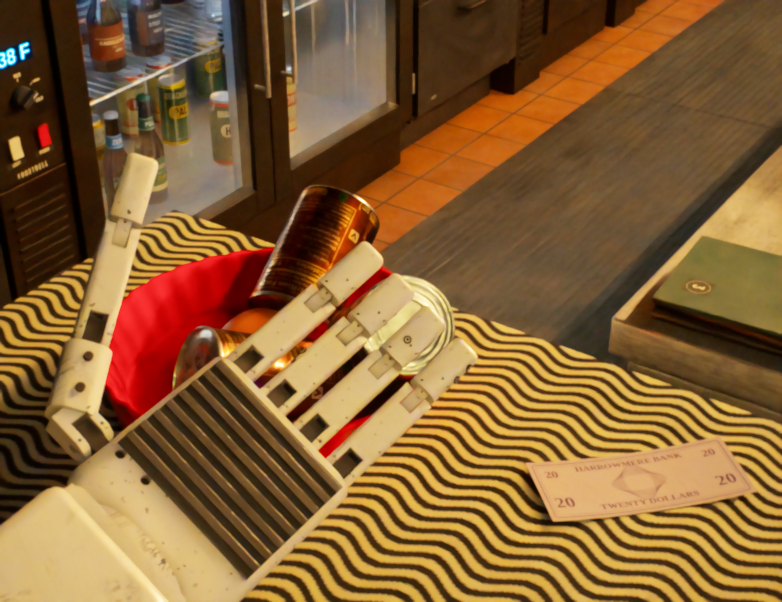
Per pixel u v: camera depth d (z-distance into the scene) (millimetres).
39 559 418
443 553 897
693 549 900
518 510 934
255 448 511
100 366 511
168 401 506
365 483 961
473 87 3435
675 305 1117
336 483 518
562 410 1036
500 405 1042
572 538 909
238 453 507
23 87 2046
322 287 566
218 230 1291
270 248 1150
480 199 2995
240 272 1145
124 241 538
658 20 4009
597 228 2874
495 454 989
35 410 1039
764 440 1002
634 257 2762
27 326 1144
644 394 1054
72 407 498
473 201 2983
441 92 3157
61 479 966
